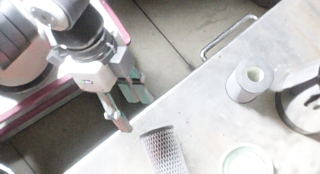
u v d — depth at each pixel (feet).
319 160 3.625
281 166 3.607
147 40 6.486
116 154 3.571
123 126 3.038
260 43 3.741
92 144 6.252
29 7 2.502
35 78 3.960
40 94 4.075
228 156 3.553
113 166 3.557
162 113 3.630
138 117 3.618
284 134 3.644
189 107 3.645
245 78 3.275
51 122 6.273
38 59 3.804
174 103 3.645
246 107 3.662
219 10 6.589
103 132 6.281
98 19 2.659
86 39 2.610
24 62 3.738
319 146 3.641
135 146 3.585
